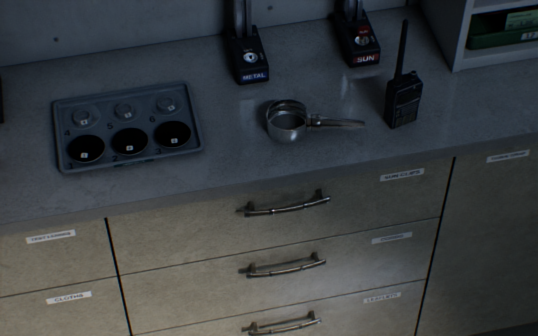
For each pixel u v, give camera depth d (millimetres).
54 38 1862
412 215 1928
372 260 2021
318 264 1934
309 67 1891
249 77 1843
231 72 1881
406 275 2097
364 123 1762
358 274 2050
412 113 1779
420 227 1967
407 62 1901
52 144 1762
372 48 1865
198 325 2062
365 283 2084
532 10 1838
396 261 2045
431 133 1783
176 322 2034
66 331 1967
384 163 1754
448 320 2296
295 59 1905
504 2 1776
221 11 1905
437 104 1829
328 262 1989
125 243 1788
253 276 1915
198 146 1753
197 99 1835
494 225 2023
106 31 1879
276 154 1749
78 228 1724
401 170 1807
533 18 1854
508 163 1866
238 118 1805
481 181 1892
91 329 1982
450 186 1881
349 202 1847
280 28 1962
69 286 1851
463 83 1865
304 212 1839
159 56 1909
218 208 1770
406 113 1772
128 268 1849
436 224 1972
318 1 1942
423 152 1755
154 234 1787
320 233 1904
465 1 1749
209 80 1867
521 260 2158
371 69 1888
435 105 1828
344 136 1777
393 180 1825
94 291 1882
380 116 1809
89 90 1849
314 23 1972
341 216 1876
